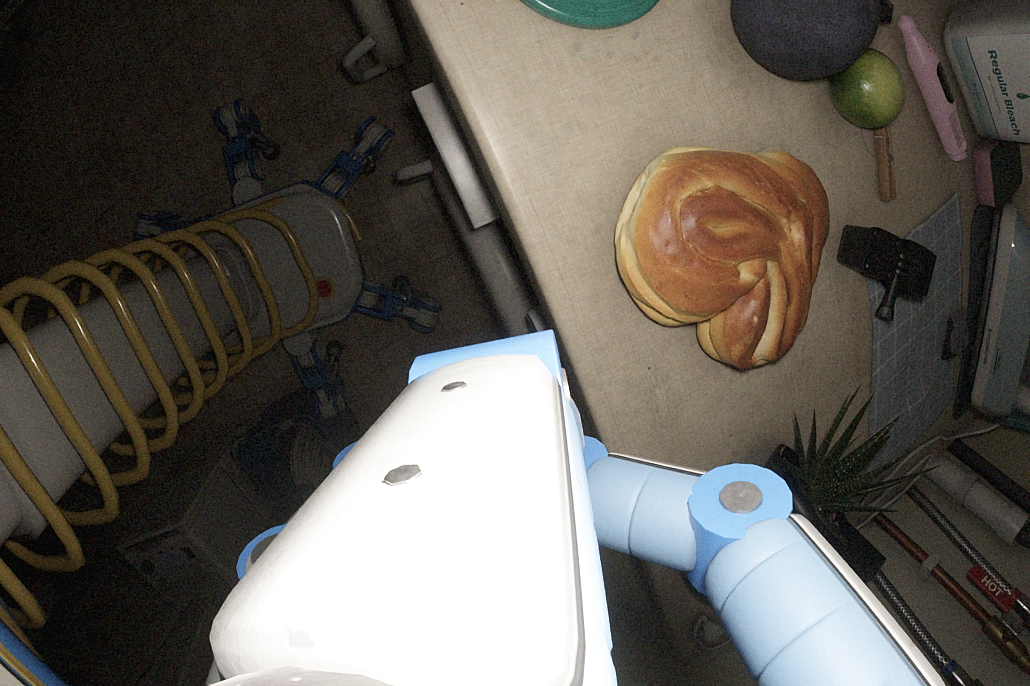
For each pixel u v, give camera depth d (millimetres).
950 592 292
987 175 246
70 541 228
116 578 1133
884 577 357
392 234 1091
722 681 402
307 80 912
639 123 217
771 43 165
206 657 715
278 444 965
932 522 392
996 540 302
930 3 194
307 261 749
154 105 841
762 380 293
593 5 182
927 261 221
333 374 1032
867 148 239
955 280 302
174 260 490
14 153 749
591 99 209
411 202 1070
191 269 605
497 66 197
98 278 346
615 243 229
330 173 802
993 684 178
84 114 788
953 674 213
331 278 835
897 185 254
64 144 800
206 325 538
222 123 715
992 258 289
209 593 834
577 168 222
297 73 900
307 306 846
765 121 224
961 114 238
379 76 941
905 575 364
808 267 213
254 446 1055
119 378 386
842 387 314
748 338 223
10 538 222
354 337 1171
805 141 232
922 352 324
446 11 182
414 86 774
